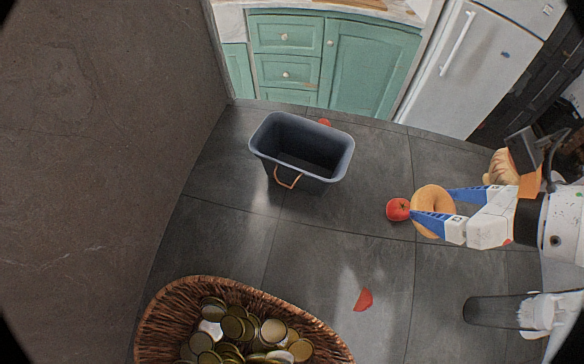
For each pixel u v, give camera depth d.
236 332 0.315
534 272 0.337
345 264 0.421
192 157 0.546
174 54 0.375
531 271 0.341
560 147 1.086
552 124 0.968
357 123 0.629
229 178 0.538
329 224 0.470
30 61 0.111
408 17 0.709
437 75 0.845
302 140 0.490
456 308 0.340
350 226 0.465
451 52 0.680
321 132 0.447
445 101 0.961
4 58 0.077
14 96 0.104
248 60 1.098
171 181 0.469
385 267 0.412
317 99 1.303
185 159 0.515
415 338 0.321
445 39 0.676
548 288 0.565
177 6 0.326
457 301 0.349
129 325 0.320
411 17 0.714
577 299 0.146
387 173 0.535
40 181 0.157
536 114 0.931
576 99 0.854
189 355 0.287
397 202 0.437
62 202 0.194
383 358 0.307
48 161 0.167
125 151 0.312
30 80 0.119
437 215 0.227
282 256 0.435
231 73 1.200
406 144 0.585
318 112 0.655
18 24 0.077
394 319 0.350
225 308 0.343
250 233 0.463
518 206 0.137
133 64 0.280
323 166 0.538
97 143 0.248
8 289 0.092
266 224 0.473
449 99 0.940
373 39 0.850
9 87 0.094
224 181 0.533
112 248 0.296
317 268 0.419
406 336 0.326
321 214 0.483
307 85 1.195
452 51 0.671
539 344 0.218
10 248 0.107
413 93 1.053
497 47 0.588
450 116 1.037
